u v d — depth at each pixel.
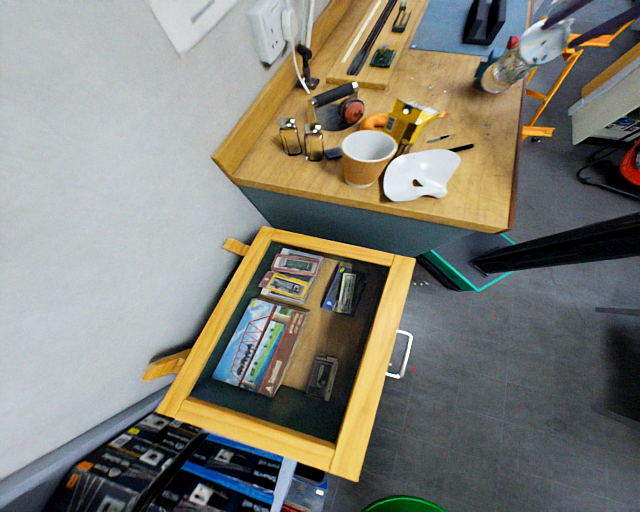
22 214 0.218
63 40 0.201
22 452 0.302
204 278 0.565
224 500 0.362
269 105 0.524
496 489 0.886
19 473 0.301
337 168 0.489
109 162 0.271
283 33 0.451
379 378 0.430
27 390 0.279
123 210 0.309
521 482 0.891
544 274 1.210
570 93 1.754
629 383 1.006
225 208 0.538
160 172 0.341
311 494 0.638
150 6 0.251
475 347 1.084
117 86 0.251
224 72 0.384
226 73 0.389
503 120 0.527
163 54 0.283
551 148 1.546
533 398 0.997
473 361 1.061
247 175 0.490
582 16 2.168
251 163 0.503
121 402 0.448
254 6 0.387
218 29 0.343
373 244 0.773
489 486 0.890
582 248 0.574
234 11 0.358
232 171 0.484
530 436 0.946
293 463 0.476
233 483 0.395
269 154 0.511
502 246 1.032
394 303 0.483
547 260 0.679
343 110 0.493
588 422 0.957
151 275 0.399
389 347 0.450
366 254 0.529
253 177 0.487
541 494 0.876
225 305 0.494
